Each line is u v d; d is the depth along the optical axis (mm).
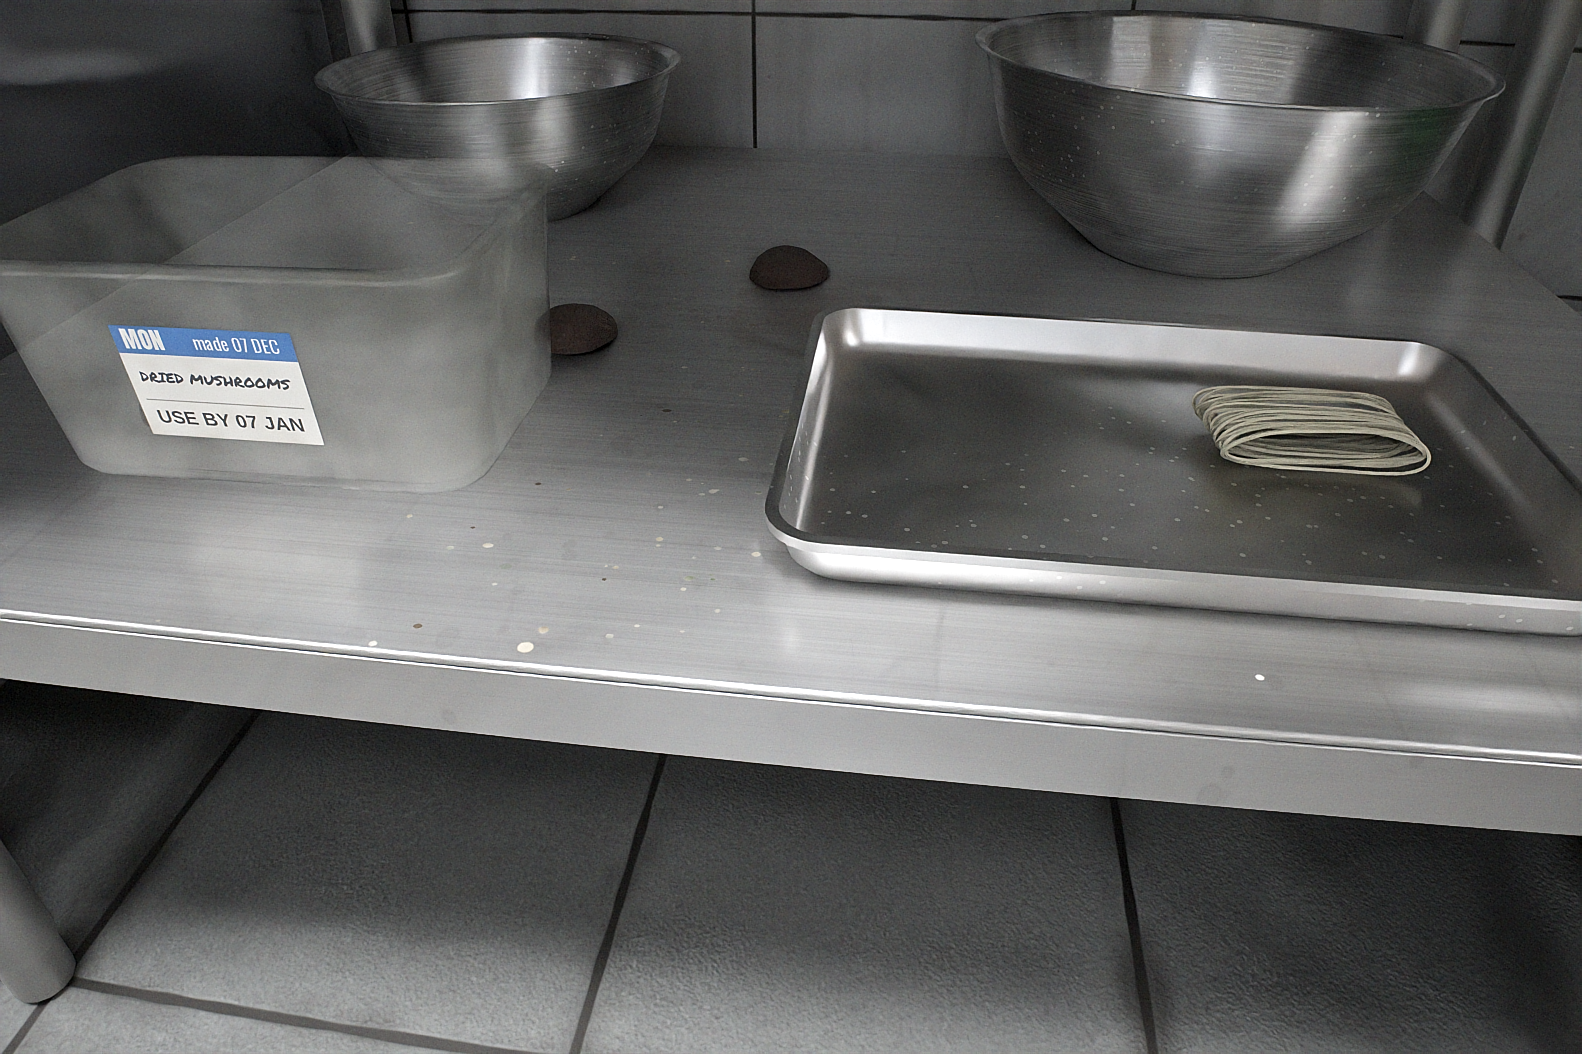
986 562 346
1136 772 328
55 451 452
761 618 357
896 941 587
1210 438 452
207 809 663
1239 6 782
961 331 514
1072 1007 553
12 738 712
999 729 325
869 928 594
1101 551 383
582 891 615
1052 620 356
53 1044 529
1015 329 510
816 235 680
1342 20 777
